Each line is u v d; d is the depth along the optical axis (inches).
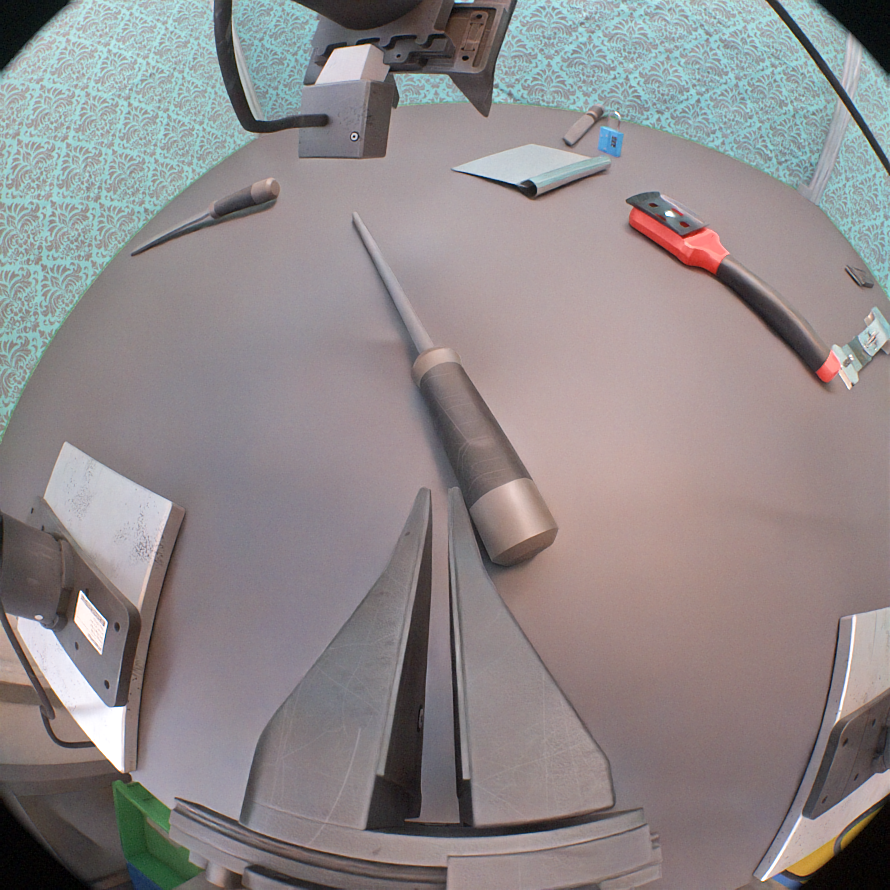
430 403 6.49
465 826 2.07
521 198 11.22
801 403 6.53
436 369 6.55
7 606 2.81
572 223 10.26
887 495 4.71
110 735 3.54
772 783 2.47
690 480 6.10
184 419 7.94
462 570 2.75
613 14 10.05
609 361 7.53
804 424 6.25
